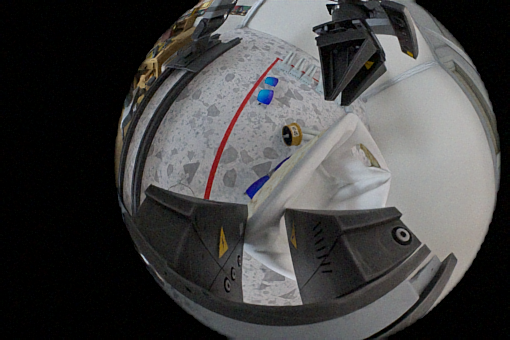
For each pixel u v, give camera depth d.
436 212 0.257
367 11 0.066
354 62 0.098
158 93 0.098
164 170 0.128
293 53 0.451
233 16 0.314
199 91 0.200
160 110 0.104
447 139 0.275
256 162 0.267
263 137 0.291
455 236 0.118
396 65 0.468
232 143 0.242
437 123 0.326
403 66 0.449
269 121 0.310
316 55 0.562
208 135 0.211
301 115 0.381
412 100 0.461
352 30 0.076
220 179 0.211
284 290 0.198
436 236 0.209
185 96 0.173
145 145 0.075
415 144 0.426
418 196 0.355
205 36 0.103
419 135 0.413
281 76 0.377
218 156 0.218
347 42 0.090
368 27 0.069
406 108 0.493
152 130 0.094
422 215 0.309
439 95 0.298
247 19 0.267
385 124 0.598
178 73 0.142
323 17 0.308
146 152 0.084
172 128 0.150
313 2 0.206
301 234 0.055
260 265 0.200
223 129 0.235
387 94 0.620
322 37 0.102
